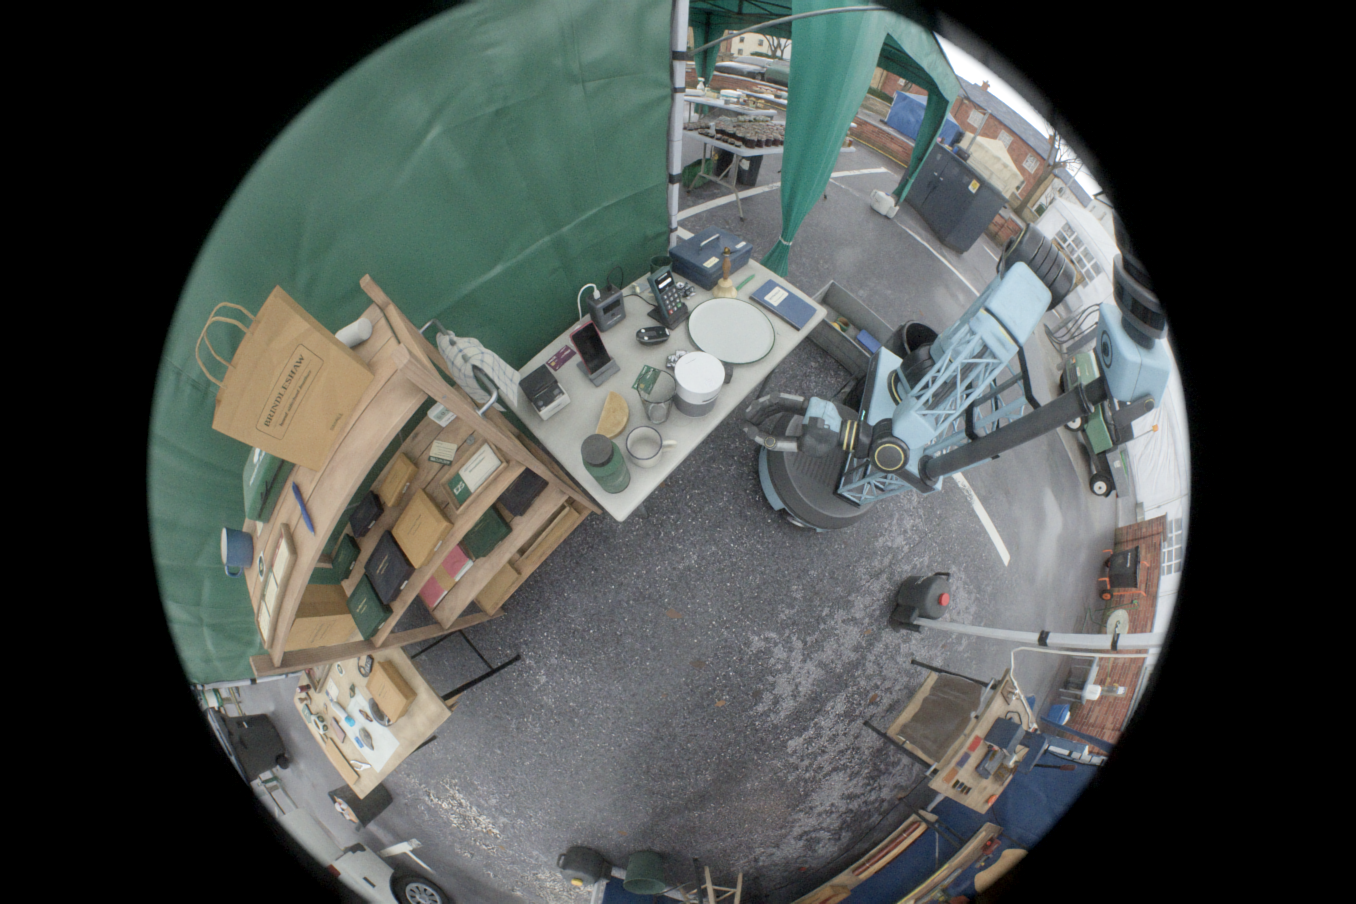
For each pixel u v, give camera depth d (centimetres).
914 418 42.5
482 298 71.4
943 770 54.1
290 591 24.8
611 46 23.0
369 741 53.2
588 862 88.0
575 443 83.4
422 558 57.7
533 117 35.6
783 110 364.1
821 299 183.1
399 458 63.7
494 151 37.9
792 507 131.9
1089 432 141.5
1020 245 16.5
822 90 41.5
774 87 316.9
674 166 76.5
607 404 82.8
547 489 102.7
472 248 56.2
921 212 244.6
